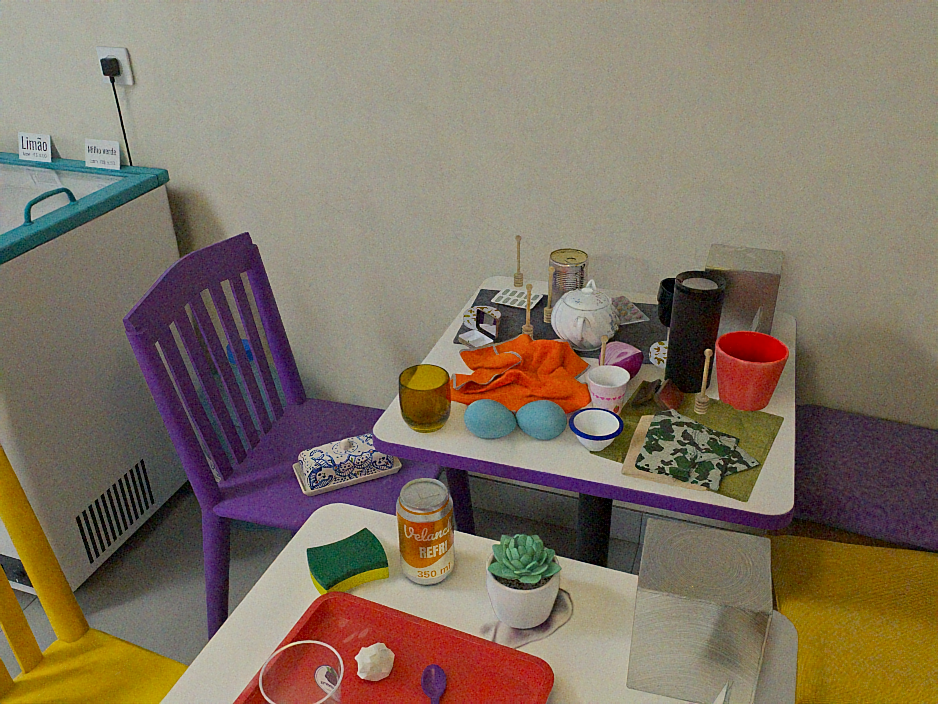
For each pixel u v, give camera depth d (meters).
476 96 1.721
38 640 1.891
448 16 1.663
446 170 1.823
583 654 0.920
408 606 0.985
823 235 1.618
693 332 1.312
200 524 2.218
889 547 1.462
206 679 0.900
